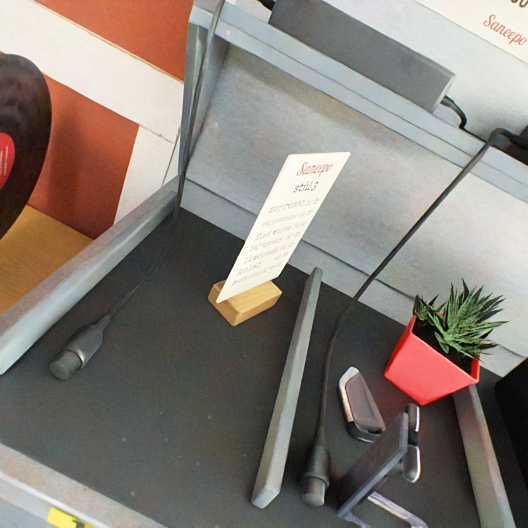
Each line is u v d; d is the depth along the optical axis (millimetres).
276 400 374
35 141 625
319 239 635
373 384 452
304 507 313
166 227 512
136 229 436
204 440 320
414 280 632
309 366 431
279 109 553
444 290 628
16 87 519
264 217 358
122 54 573
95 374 324
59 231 719
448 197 559
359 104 401
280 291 470
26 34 591
